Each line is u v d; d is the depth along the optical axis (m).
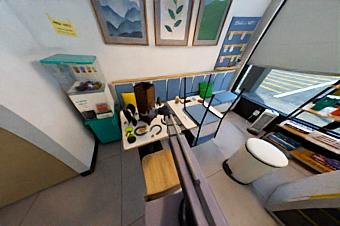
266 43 1.848
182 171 0.431
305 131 1.501
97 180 1.318
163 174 0.985
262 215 1.167
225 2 1.471
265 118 1.823
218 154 1.655
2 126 0.735
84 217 1.092
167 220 0.431
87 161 1.310
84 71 1.280
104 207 1.136
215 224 0.324
